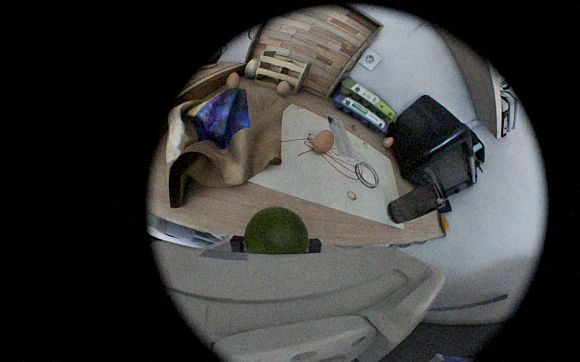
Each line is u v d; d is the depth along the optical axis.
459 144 0.267
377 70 0.316
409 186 0.482
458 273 0.496
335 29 0.141
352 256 0.084
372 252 0.095
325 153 0.261
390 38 0.169
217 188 0.112
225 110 0.096
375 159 0.388
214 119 0.091
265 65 0.179
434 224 0.529
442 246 0.644
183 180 0.062
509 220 0.291
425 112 0.358
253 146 0.137
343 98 0.362
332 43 0.195
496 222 0.365
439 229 0.564
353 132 0.385
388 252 0.098
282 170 0.186
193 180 0.087
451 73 0.233
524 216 0.204
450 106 0.405
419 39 0.140
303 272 0.055
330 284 0.051
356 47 0.207
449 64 0.195
